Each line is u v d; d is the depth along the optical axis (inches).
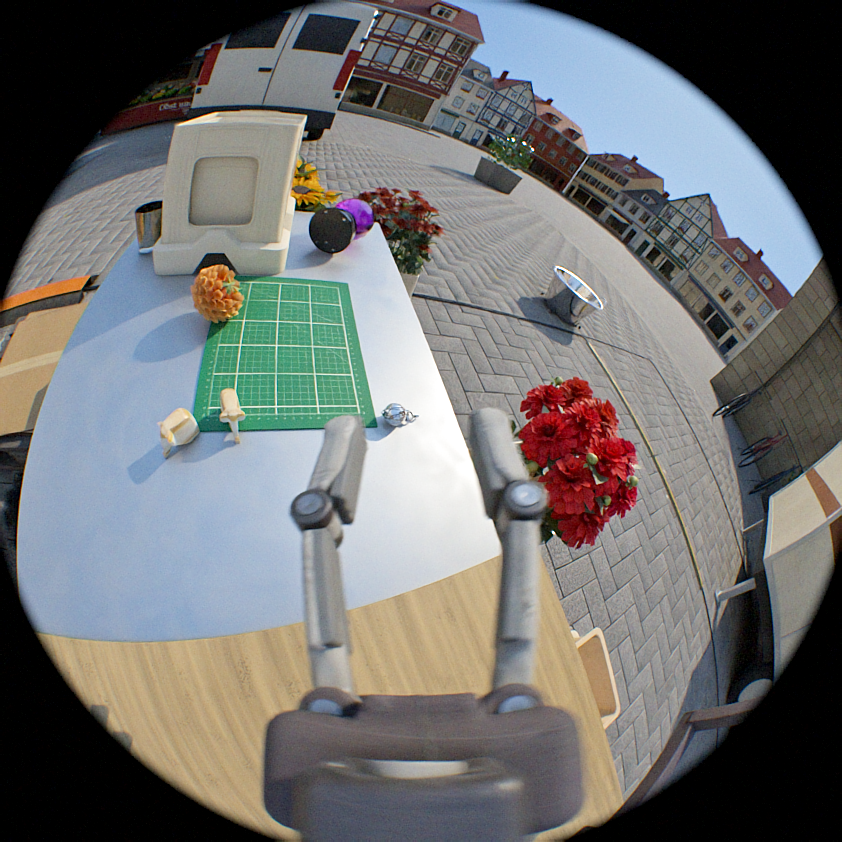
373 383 16.51
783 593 30.07
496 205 161.62
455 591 11.72
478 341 60.65
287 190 14.33
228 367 13.36
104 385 9.86
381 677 8.80
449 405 17.82
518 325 71.66
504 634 2.05
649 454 67.80
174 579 8.03
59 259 28.12
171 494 9.53
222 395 10.92
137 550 7.79
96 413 9.12
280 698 7.07
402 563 12.03
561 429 17.86
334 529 3.22
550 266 120.55
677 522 58.65
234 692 6.52
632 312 154.48
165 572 7.98
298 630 8.76
